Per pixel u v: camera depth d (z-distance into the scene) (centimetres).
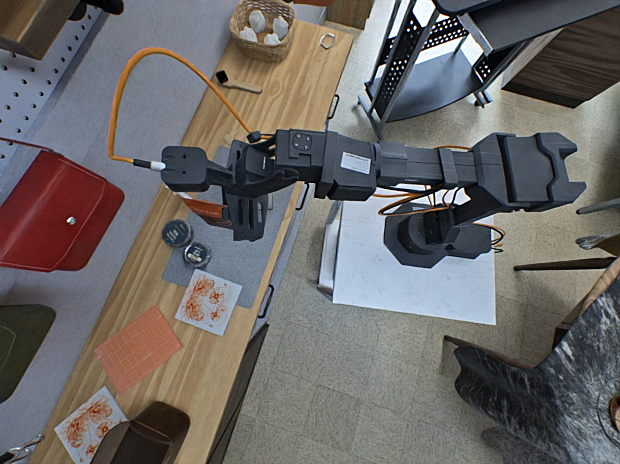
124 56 51.2
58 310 56.5
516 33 94.6
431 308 68.8
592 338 74.9
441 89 172.6
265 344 154.0
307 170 25.6
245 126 26.8
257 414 146.2
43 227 38.1
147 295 69.5
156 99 64.7
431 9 207.3
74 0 26.6
